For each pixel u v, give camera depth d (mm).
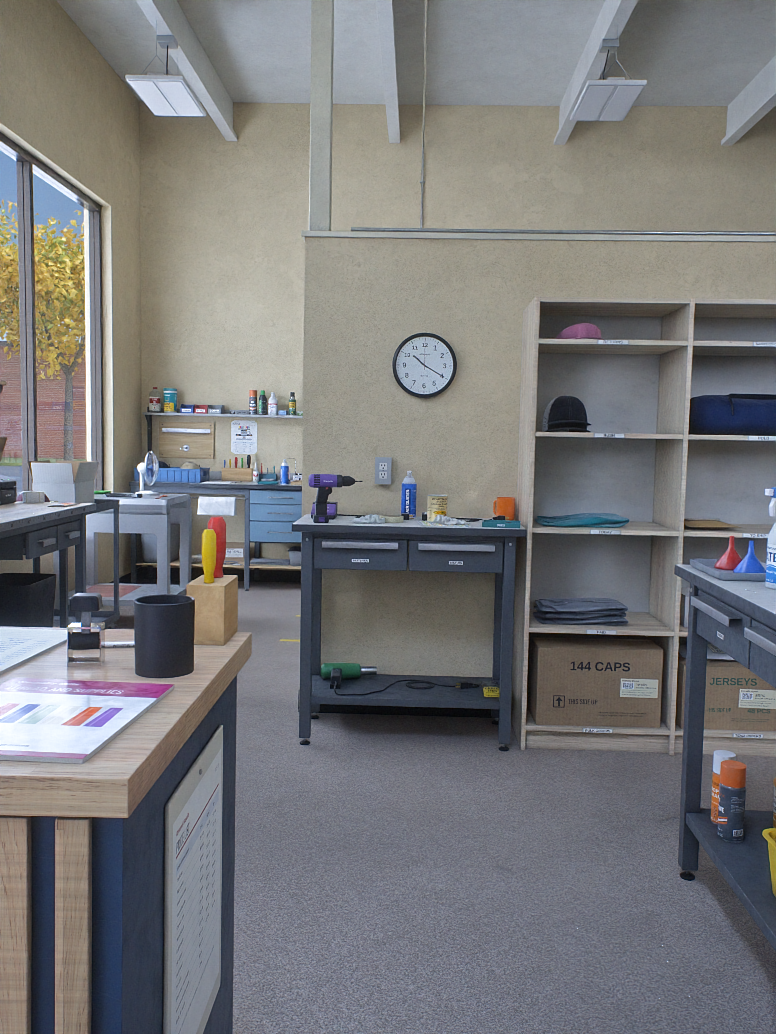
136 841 980
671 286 3995
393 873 2677
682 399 3652
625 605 4102
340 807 3139
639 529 3707
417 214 7567
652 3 5724
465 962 2238
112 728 1025
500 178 7525
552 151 7496
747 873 2298
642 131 7464
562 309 3813
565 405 3755
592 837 2948
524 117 7481
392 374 4060
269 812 3087
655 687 3745
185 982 1188
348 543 3654
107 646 1422
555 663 3736
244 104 7536
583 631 3701
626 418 4035
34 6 5535
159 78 5369
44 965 946
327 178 4014
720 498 4051
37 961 946
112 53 6641
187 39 6078
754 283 3984
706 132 7451
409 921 2418
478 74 6858
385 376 4062
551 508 4076
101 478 7034
